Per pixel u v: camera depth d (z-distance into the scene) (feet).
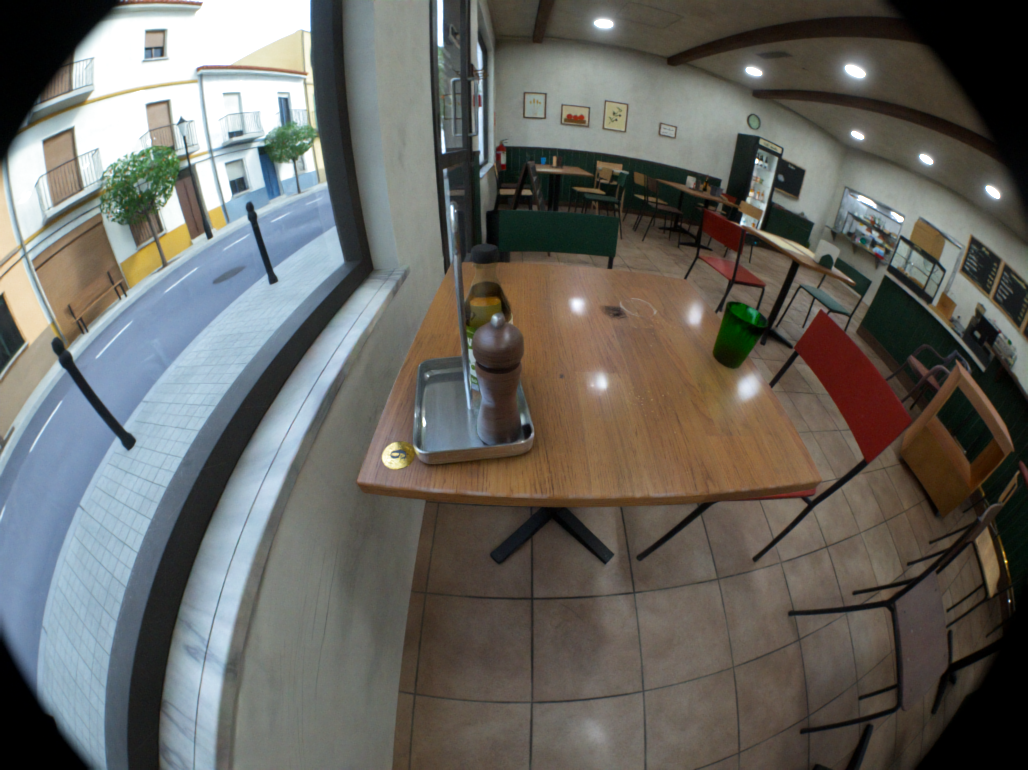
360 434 1.994
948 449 2.275
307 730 0.848
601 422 1.346
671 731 1.721
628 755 1.613
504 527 3.463
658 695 2.037
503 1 5.198
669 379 1.551
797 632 2.135
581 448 1.250
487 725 1.947
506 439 1.205
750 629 2.338
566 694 2.160
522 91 10.910
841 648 1.734
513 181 14.479
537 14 5.961
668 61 8.452
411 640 2.531
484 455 1.179
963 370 1.899
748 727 1.504
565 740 1.812
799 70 4.023
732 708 1.735
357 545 1.858
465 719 1.984
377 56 1.284
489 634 2.618
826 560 2.673
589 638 2.558
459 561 3.168
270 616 0.927
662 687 2.095
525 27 7.542
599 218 3.509
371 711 1.552
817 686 1.525
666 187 13.884
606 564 3.118
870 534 2.713
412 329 3.066
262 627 0.858
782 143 10.139
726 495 1.096
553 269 2.515
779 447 1.215
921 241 3.542
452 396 1.435
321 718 0.996
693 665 2.200
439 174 3.361
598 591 2.908
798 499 3.425
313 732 0.881
